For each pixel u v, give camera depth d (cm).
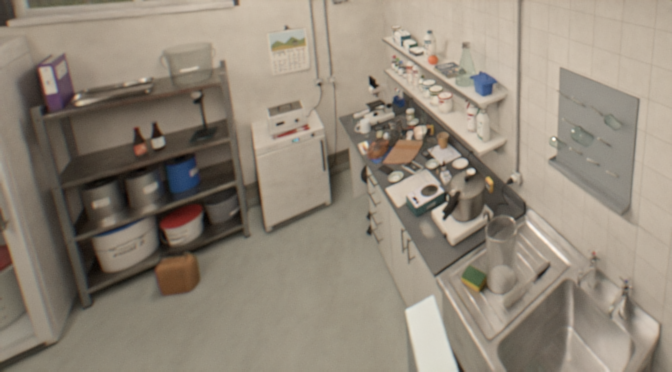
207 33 283.4
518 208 213.7
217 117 295.7
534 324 157.7
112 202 242.7
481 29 228.9
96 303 236.6
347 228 301.1
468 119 223.9
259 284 251.6
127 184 246.7
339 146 368.1
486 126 213.0
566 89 172.1
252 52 305.5
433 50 262.9
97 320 226.3
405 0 326.3
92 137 249.6
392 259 244.6
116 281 241.1
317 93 346.0
